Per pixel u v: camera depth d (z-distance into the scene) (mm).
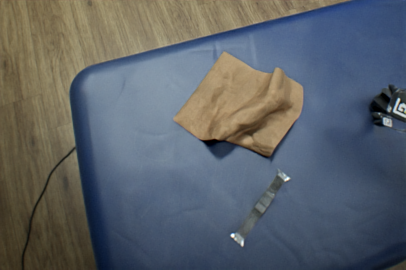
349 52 1110
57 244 1393
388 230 864
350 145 967
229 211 878
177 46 1106
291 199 896
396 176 930
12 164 1540
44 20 1906
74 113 1003
